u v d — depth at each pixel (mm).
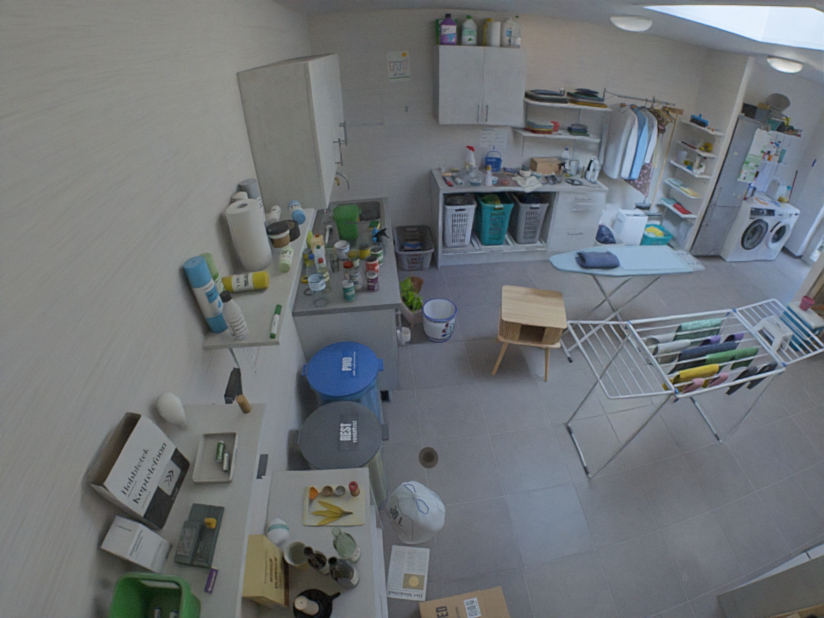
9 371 354
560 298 2600
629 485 2045
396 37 2893
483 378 2804
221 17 1034
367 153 3612
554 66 3138
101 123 542
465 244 3888
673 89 3270
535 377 2789
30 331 397
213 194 1088
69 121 459
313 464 1564
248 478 675
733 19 1435
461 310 3420
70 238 486
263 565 907
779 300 3443
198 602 468
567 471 2172
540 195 3802
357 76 3097
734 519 1742
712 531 1716
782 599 1046
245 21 1268
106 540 450
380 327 2175
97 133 534
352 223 2531
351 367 1984
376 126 3439
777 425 2207
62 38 409
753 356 1715
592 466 2180
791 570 1037
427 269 3941
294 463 1762
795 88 3158
